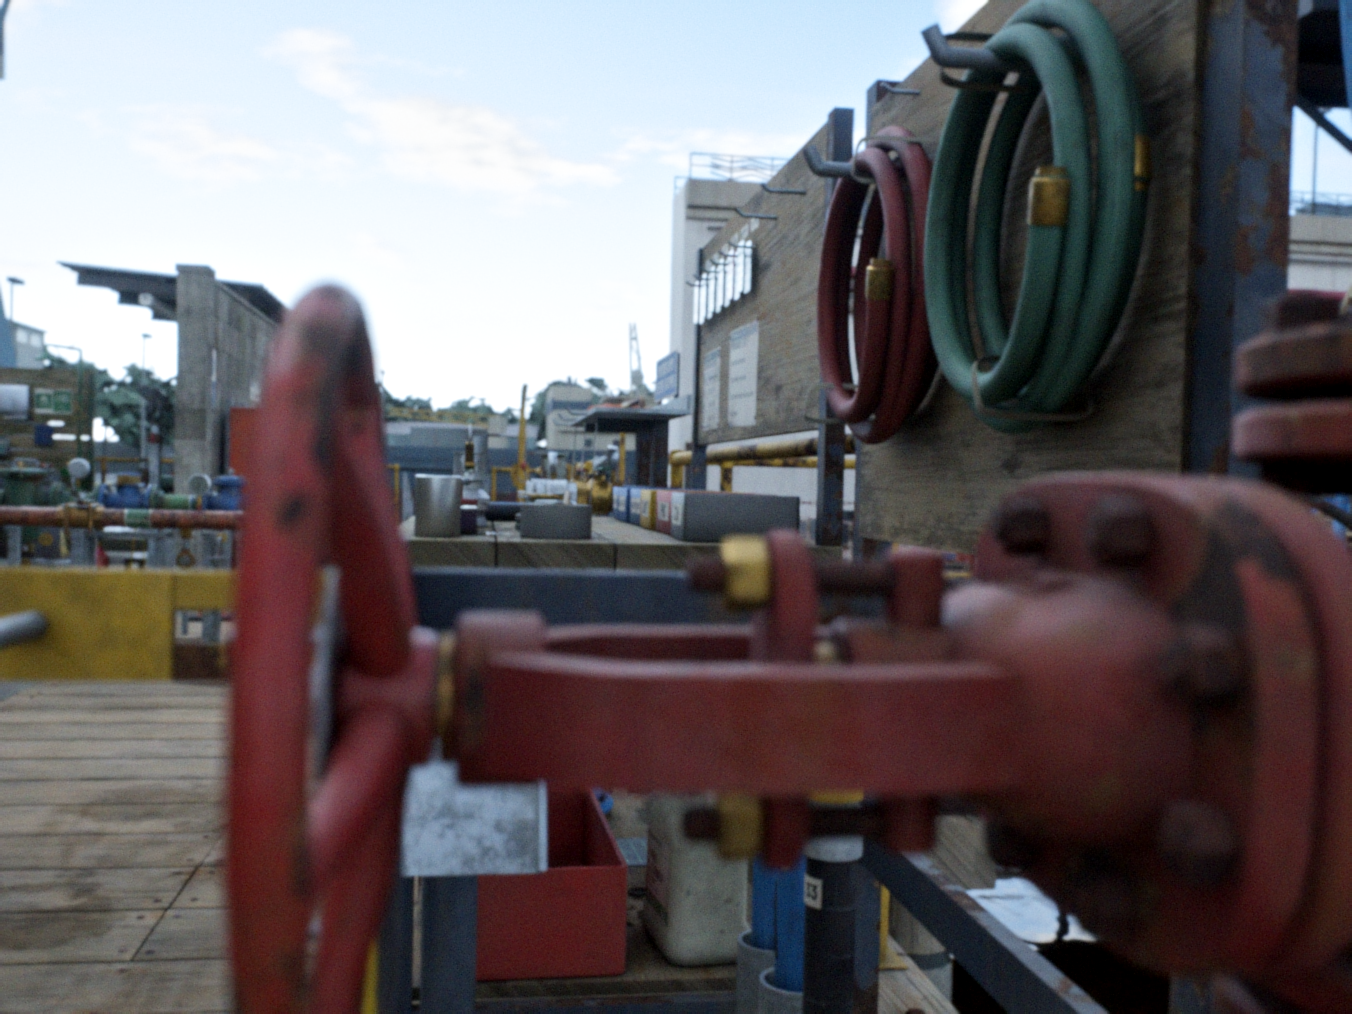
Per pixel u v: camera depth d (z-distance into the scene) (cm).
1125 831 36.9
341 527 34.3
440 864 98.7
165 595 56.2
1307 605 34.0
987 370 130.1
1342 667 33.0
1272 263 89.2
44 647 55.7
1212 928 34.6
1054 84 98.4
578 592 60.4
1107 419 105.0
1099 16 99.0
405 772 38.9
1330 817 33.1
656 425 356.4
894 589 41.2
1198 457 92.8
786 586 39.3
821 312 165.3
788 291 213.8
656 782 35.2
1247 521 35.2
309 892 28.1
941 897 143.2
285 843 27.2
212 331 916.9
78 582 55.8
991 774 37.0
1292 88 89.0
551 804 240.4
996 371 106.0
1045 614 38.5
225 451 983.1
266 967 27.6
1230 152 89.6
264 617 27.3
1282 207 89.2
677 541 190.0
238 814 26.9
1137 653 36.4
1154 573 38.0
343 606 36.3
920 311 135.7
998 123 121.0
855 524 177.1
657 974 190.9
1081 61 105.0
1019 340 100.8
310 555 28.3
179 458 897.4
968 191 126.4
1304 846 32.9
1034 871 45.7
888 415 143.9
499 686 36.9
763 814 40.3
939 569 41.0
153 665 56.3
